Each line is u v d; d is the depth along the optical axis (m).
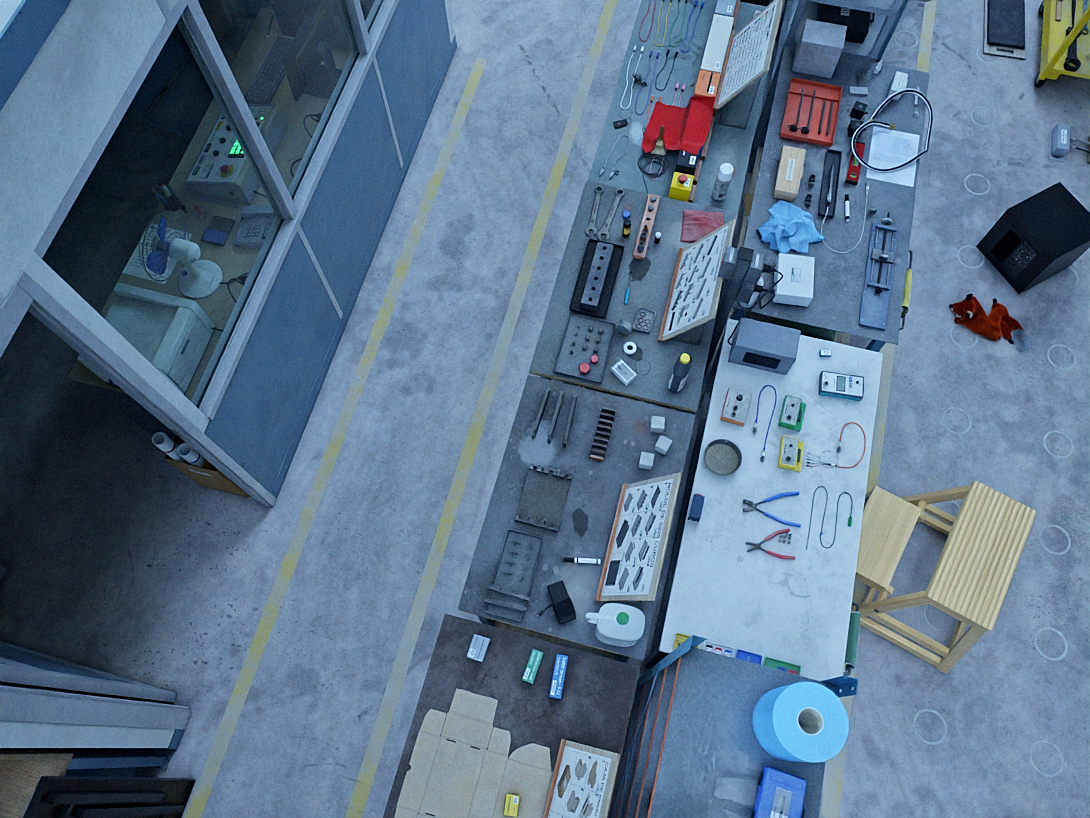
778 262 3.560
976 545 3.360
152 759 3.596
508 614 3.094
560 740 2.986
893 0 3.874
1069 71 4.843
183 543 4.090
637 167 3.927
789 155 3.792
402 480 4.197
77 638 3.925
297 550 4.069
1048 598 3.932
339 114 3.844
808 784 2.268
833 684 2.376
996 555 3.345
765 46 3.708
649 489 3.104
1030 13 5.312
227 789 3.671
